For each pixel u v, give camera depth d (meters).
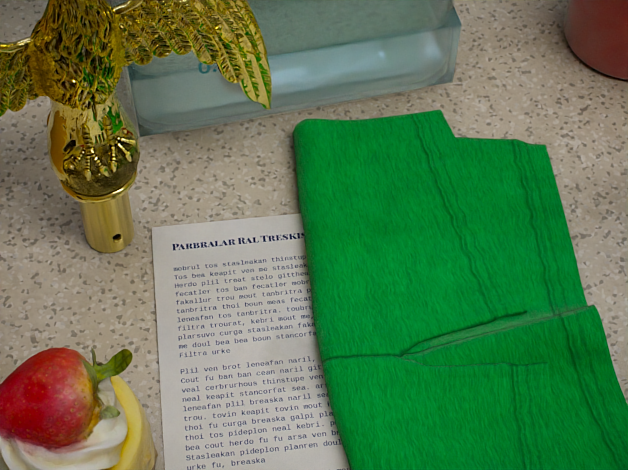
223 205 0.704
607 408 0.626
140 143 0.730
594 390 0.630
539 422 0.618
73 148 0.617
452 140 0.720
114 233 0.673
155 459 0.613
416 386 0.626
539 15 0.789
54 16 0.559
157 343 0.653
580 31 0.750
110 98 0.604
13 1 0.797
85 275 0.677
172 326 0.658
